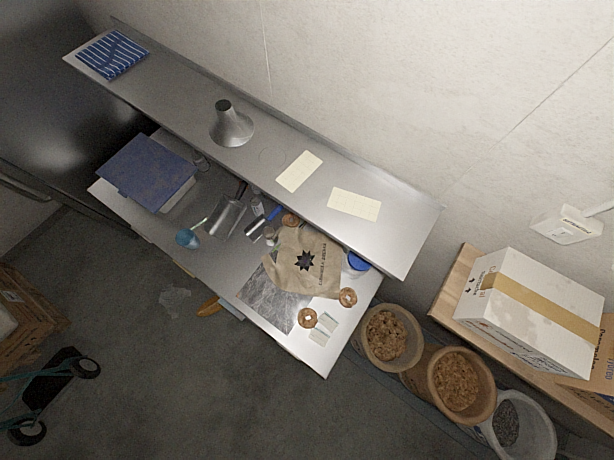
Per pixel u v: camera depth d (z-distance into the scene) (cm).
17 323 158.3
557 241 55.8
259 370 183.9
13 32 92.2
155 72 93.2
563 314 59.4
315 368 106.1
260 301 115.5
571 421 154.5
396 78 52.1
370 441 169.8
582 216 50.1
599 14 30.9
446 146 57.5
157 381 180.2
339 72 59.0
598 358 59.5
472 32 39.3
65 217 225.1
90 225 222.7
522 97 42.0
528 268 63.4
